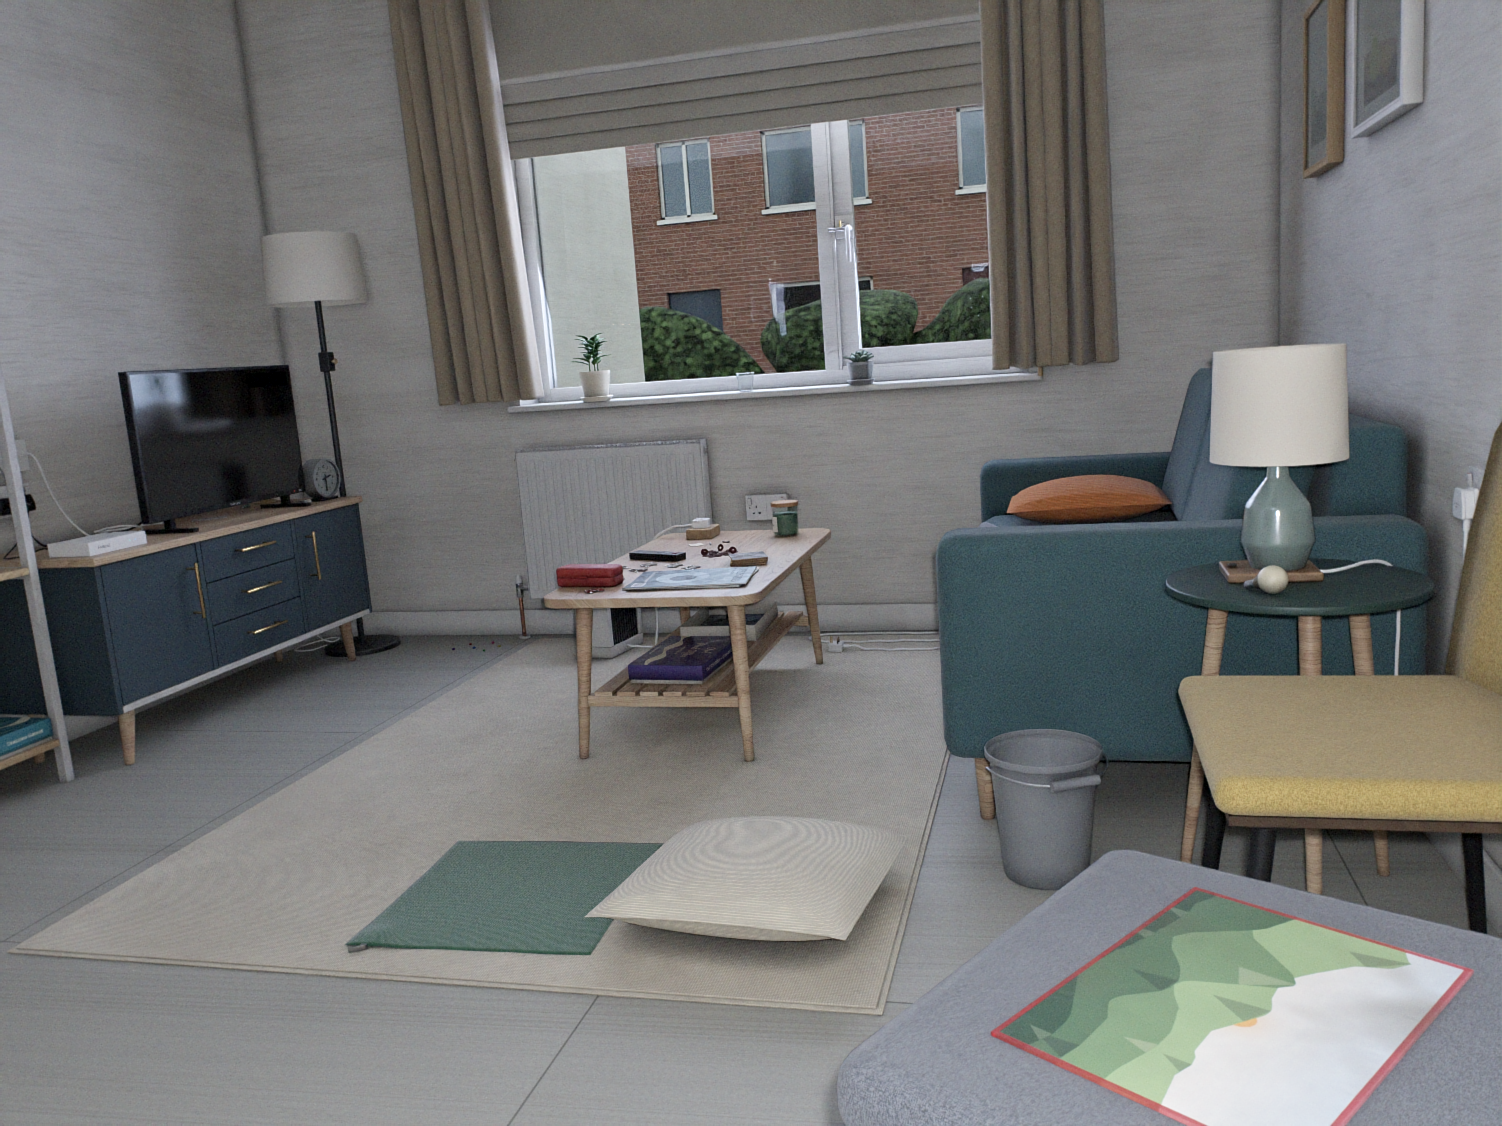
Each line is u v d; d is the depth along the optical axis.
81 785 3.057
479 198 3.984
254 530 3.636
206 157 4.099
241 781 2.999
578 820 2.561
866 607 4.095
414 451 4.420
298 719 3.521
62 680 3.124
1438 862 2.103
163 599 3.263
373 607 4.586
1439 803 1.279
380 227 4.289
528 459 4.214
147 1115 1.631
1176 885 1.058
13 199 3.336
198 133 4.064
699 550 3.415
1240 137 3.560
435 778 2.894
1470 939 0.934
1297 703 1.578
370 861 2.421
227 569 3.515
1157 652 2.229
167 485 3.424
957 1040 0.848
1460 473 2.002
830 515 4.079
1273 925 0.971
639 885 1.986
